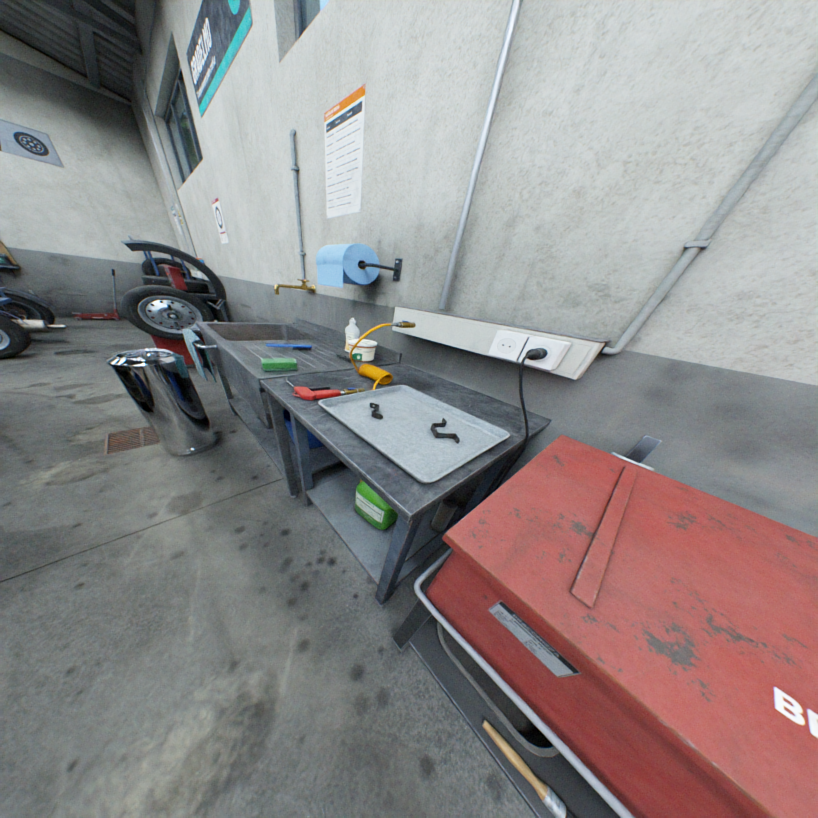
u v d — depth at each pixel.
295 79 1.039
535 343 0.580
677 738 0.196
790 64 0.349
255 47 1.153
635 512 0.418
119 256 4.059
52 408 1.702
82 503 1.085
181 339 2.364
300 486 1.325
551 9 0.487
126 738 0.567
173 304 2.202
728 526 0.414
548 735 0.324
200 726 0.594
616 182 0.501
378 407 0.647
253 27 1.117
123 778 0.523
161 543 0.970
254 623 0.782
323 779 0.550
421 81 0.697
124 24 2.200
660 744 0.228
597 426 0.671
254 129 1.392
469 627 0.408
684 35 0.398
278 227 1.573
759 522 0.432
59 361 2.429
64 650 0.680
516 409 0.794
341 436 0.530
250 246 2.015
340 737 0.604
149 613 0.773
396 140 0.809
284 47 1.061
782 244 0.398
